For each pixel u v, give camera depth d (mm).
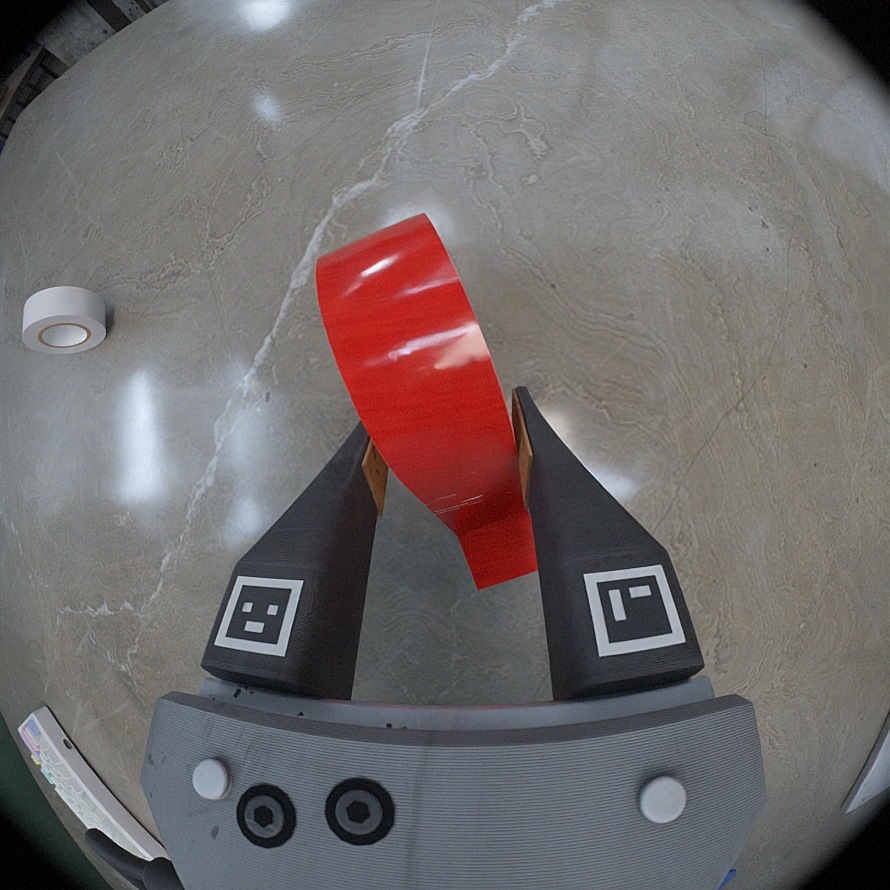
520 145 159
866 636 135
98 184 194
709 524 152
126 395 186
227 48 181
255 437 175
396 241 87
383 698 170
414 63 165
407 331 82
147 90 191
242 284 176
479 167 162
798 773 139
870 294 134
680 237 151
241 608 59
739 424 149
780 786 140
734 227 147
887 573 134
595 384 158
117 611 191
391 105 166
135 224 187
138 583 187
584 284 157
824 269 139
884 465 135
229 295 177
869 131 123
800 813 135
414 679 168
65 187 201
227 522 178
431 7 163
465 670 165
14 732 238
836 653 139
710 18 138
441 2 162
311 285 172
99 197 194
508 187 160
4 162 230
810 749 138
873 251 132
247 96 178
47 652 208
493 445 99
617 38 150
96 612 194
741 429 149
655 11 144
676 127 148
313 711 54
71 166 202
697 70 144
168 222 183
